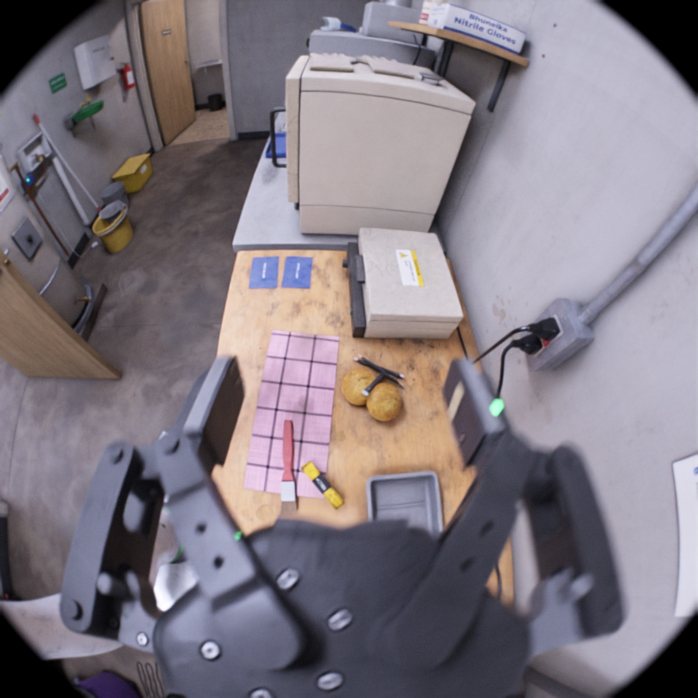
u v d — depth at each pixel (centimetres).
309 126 50.6
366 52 67.5
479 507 5.7
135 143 224.2
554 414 41.7
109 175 198.1
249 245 76.8
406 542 5.7
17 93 52.0
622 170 23.4
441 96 44.2
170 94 236.7
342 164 59.7
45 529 91.7
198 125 309.3
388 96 45.0
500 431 8.1
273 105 250.1
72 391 133.4
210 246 194.5
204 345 158.6
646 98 14.3
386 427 57.1
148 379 144.9
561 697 16.0
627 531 22.8
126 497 6.1
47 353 107.2
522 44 29.8
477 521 5.4
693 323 17.3
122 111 180.5
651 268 22.6
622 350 28.4
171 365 150.6
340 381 60.6
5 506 85.3
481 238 63.7
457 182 72.0
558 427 40.4
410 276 62.6
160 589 47.8
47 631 12.6
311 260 74.9
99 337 152.2
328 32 72.9
